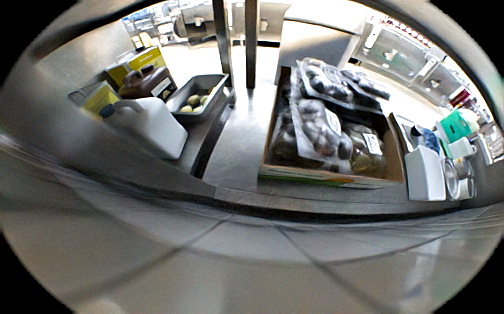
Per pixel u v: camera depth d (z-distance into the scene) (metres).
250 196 0.408
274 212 0.567
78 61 0.150
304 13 0.291
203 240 0.112
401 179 0.291
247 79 0.564
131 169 0.105
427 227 0.147
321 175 0.307
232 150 0.471
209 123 0.519
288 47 0.554
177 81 0.979
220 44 0.372
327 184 0.403
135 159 0.109
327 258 0.088
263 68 1.063
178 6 1.156
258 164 0.451
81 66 0.179
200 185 0.292
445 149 0.465
